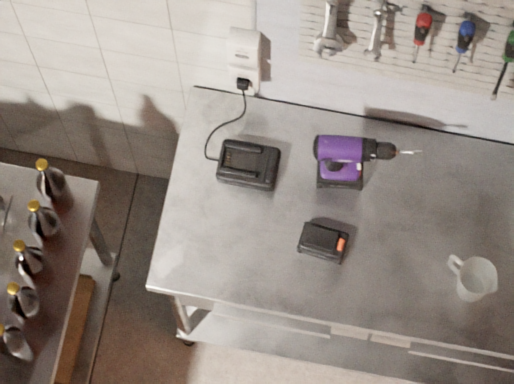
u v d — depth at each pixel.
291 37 3.070
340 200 3.363
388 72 3.068
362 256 3.319
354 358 3.968
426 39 2.858
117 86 3.599
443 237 3.330
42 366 3.267
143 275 4.219
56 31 3.313
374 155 3.164
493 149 3.397
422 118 3.380
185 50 3.268
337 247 3.277
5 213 3.378
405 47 2.919
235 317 3.340
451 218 3.344
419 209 3.353
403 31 2.844
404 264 3.311
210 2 2.976
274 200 3.365
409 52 2.939
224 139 3.416
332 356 3.971
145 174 4.314
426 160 3.391
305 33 2.956
